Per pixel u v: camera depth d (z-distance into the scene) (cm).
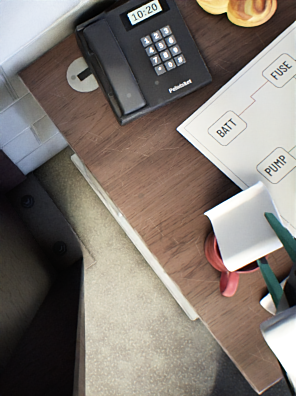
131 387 156.6
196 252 91.7
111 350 159.8
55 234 168.6
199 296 90.0
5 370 51.5
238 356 87.0
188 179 94.7
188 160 95.4
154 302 160.6
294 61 95.8
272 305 86.8
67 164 175.1
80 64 103.1
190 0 102.2
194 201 93.6
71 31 105.0
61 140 165.9
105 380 158.2
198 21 100.9
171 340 157.4
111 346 160.0
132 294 162.2
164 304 160.0
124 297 162.5
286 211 90.0
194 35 100.5
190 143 96.0
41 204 171.6
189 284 90.7
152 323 159.4
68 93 102.4
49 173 175.5
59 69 103.9
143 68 96.6
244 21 96.9
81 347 39.6
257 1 95.7
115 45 93.2
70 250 166.6
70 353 37.9
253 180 92.3
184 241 92.4
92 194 171.3
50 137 157.4
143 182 96.0
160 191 95.1
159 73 96.1
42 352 46.6
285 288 54.1
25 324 75.4
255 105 95.2
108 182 97.1
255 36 98.3
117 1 104.9
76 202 171.7
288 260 88.9
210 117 96.1
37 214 171.1
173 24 96.0
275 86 95.4
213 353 154.7
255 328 87.5
